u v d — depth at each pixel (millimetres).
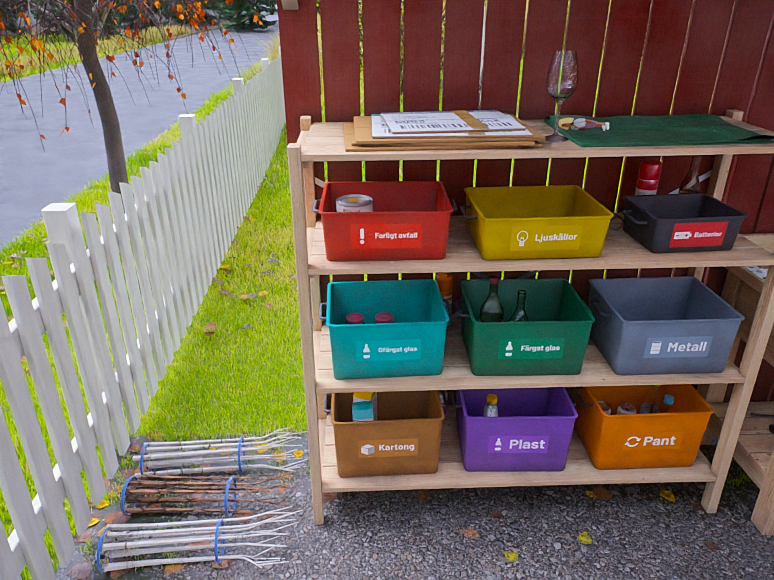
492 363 1905
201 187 3564
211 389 2823
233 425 2595
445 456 2184
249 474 2334
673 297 2147
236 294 3680
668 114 1998
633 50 1908
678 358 1911
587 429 2179
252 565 1966
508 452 2071
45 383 1784
